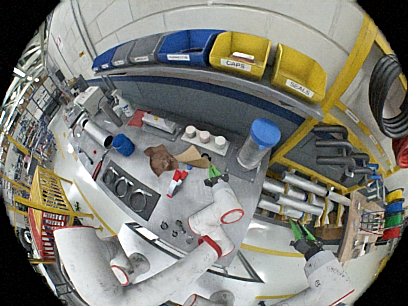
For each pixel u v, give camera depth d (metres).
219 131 0.770
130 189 0.597
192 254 0.253
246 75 0.264
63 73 0.885
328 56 0.167
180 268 0.196
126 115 0.847
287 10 0.120
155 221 0.529
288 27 0.172
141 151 0.713
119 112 0.841
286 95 0.241
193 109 0.762
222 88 0.526
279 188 0.800
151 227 0.512
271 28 0.205
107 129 0.816
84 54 0.461
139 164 0.673
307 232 0.226
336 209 1.068
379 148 0.156
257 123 0.383
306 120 0.408
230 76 0.268
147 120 0.707
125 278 0.230
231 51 0.335
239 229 0.512
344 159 0.220
